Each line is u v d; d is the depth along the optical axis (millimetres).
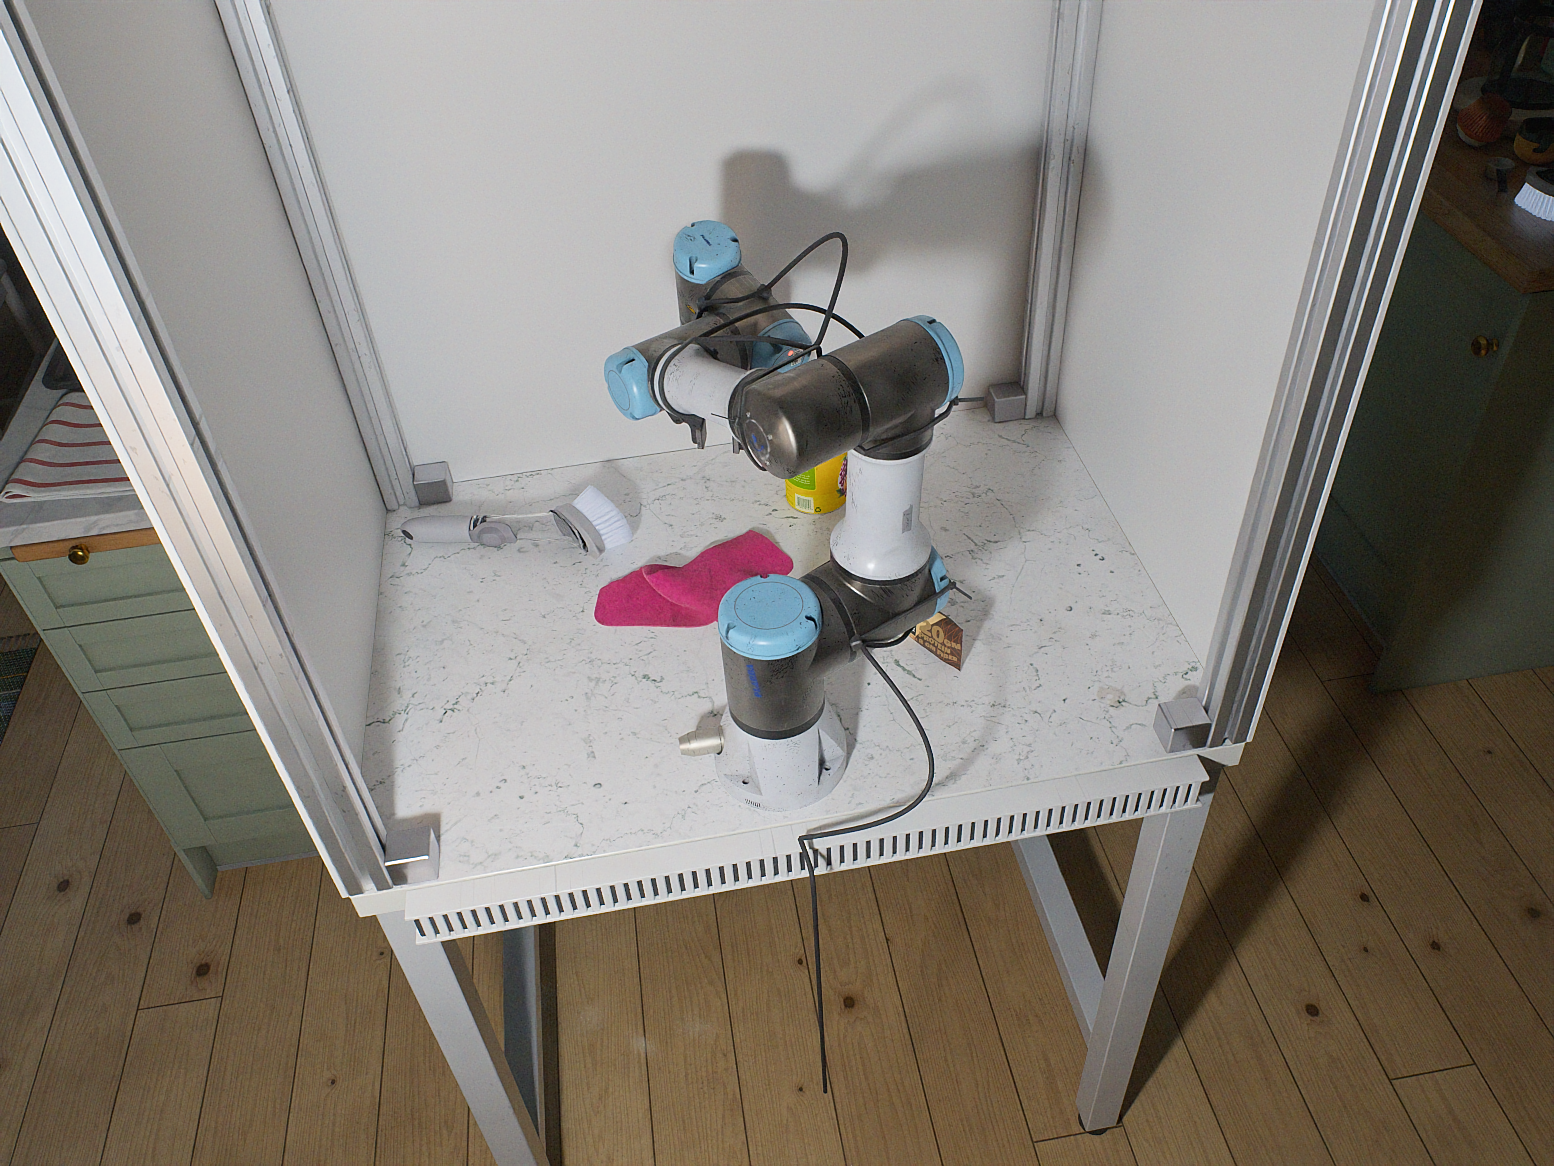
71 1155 1845
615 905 1152
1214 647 1147
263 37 1155
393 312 1402
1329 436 956
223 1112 1883
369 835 1073
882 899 2103
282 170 1238
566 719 1267
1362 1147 1766
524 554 1460
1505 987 1932
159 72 956
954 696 1265
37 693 2556
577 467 1580
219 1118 1877
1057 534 1441
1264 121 998
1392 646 2295
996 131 1384
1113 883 2104
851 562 1091
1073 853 2152
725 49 1274
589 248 1392
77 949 2105
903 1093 1856
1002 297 1527
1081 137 1363
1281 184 988
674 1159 1800
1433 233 2037
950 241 1464
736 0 1244
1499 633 2320
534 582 1423
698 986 2000
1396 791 2215
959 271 1493
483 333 1439
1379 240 847
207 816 2030
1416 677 2369
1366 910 2043
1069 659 1295
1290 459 965
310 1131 1855
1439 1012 1908
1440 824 2159
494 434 1531
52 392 1795
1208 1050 1881
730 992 1990
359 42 1210
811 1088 1868
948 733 1229
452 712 1281
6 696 2546
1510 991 1927
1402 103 780
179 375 789
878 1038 1921
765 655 1055
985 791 1179
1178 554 1294
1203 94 1091
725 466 1566
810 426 914
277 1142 1845
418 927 1124
